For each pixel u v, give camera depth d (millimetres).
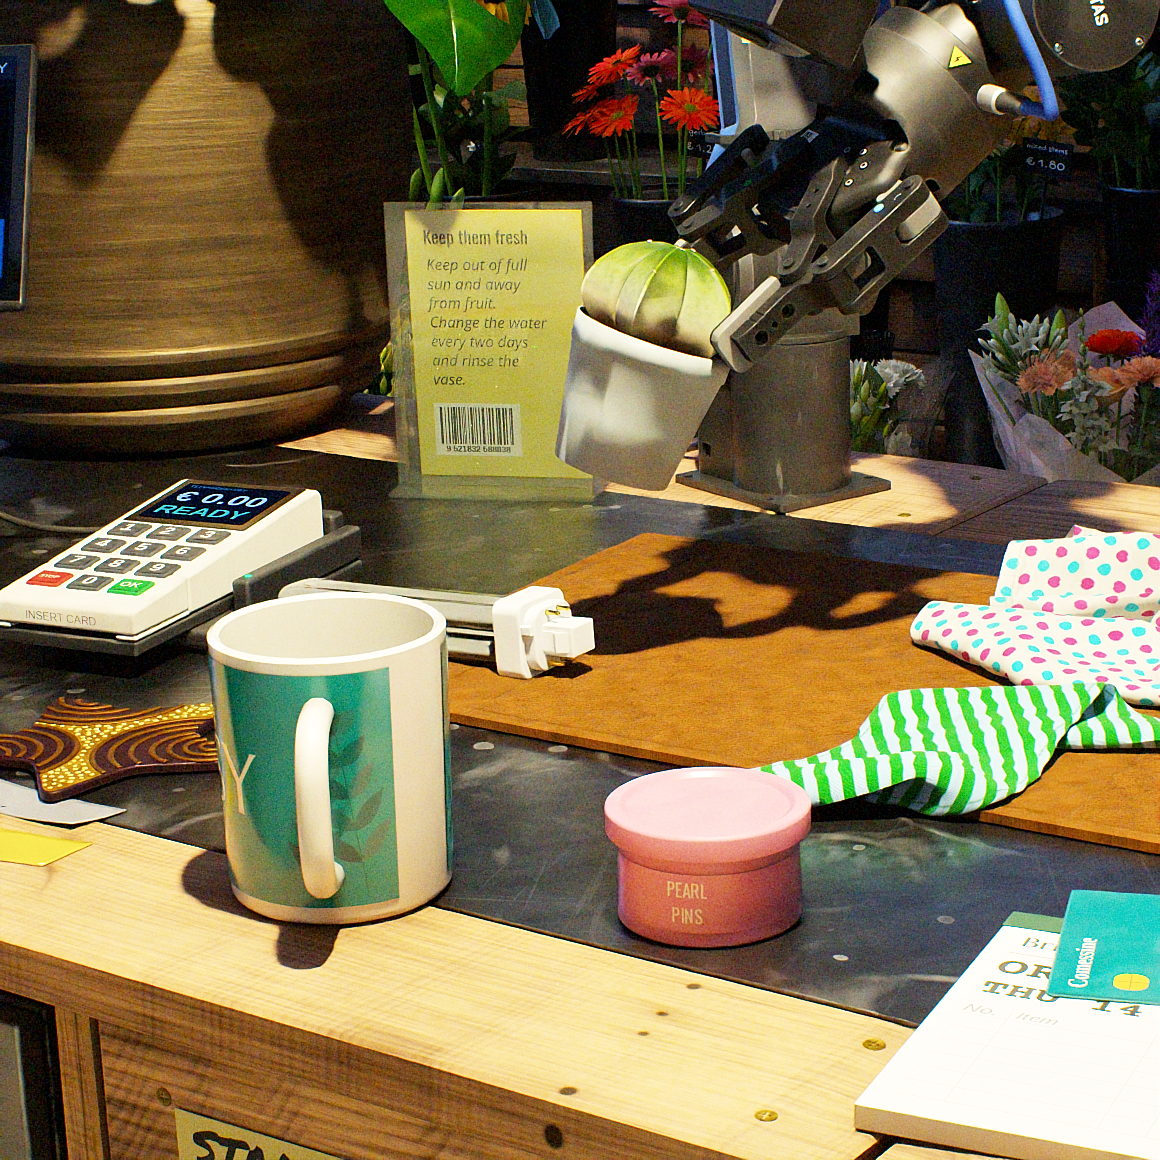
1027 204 3688
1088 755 1056
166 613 1218
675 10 3928
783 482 1463
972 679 1151
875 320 3753
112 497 1531
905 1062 800
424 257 1504
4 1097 993
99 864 996
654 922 907
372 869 927
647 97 4467
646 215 3857
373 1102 849
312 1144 902
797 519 1433
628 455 1141
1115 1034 813
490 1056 832
